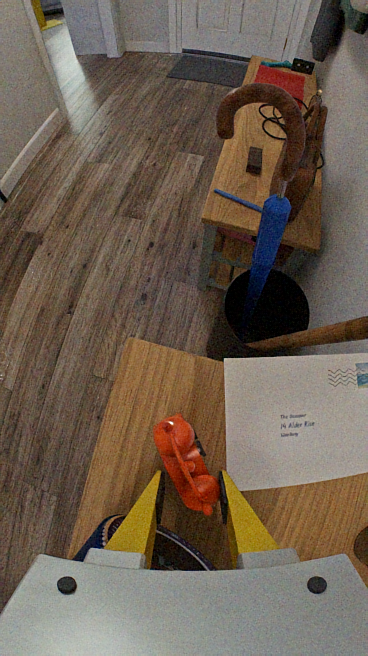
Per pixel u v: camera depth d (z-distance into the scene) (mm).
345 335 272
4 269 1152
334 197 640
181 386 231
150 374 234
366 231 449
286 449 215
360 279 448
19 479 902
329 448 214
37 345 1053
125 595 59
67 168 1322
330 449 213
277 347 479
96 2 1293
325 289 608
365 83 468
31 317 1086
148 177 1290
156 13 1408
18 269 1150
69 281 1130
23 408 982
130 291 1116
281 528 196
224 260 866
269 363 235
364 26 382
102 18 1380
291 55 1514
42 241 1190
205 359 238
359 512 197
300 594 56
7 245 1189
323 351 545
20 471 912
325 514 198
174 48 1692
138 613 53
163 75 1607
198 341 1060
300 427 220
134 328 1074
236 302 826
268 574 65
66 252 1170
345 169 582
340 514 197
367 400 225
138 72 1628
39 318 1085
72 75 1656
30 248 1180
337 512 198
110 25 1441
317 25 666
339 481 206
